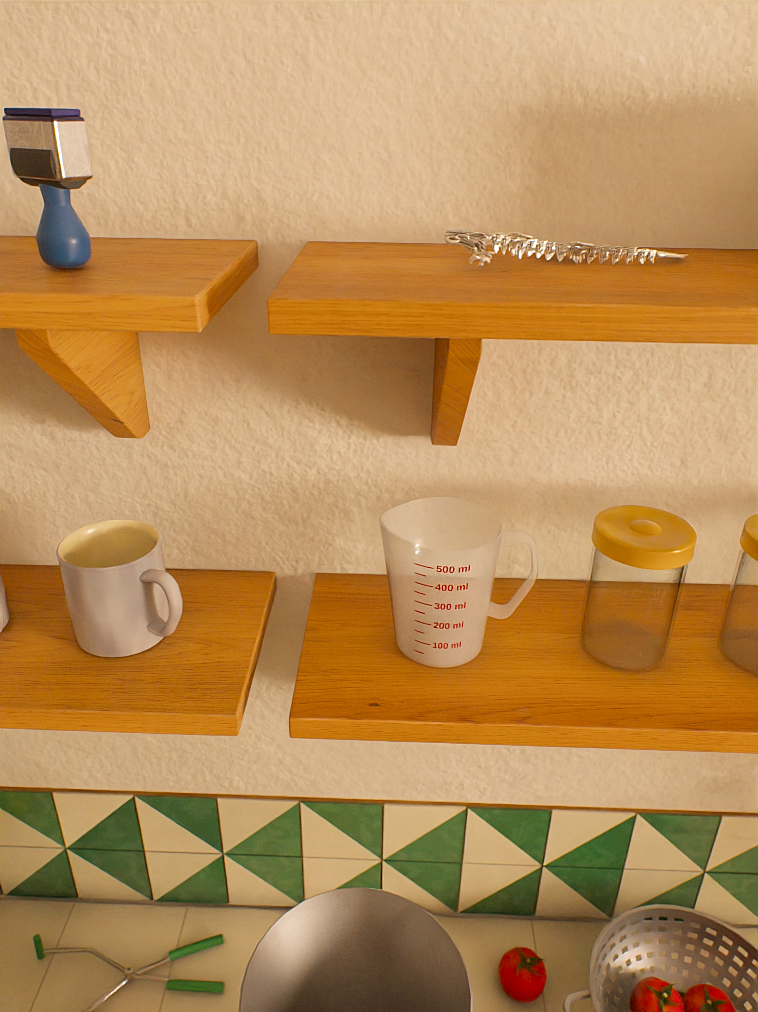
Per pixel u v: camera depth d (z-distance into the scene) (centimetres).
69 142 46.9
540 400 69.1
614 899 99.0
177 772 92.1
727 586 76.5
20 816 95.5
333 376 68.7
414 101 58.5
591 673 64.6
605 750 88.2
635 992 85.9
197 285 47.4
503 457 71.8
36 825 96.1
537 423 70.2
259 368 68.6
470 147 59.8
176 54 57.6
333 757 90.1
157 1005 90.5
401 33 56.5
